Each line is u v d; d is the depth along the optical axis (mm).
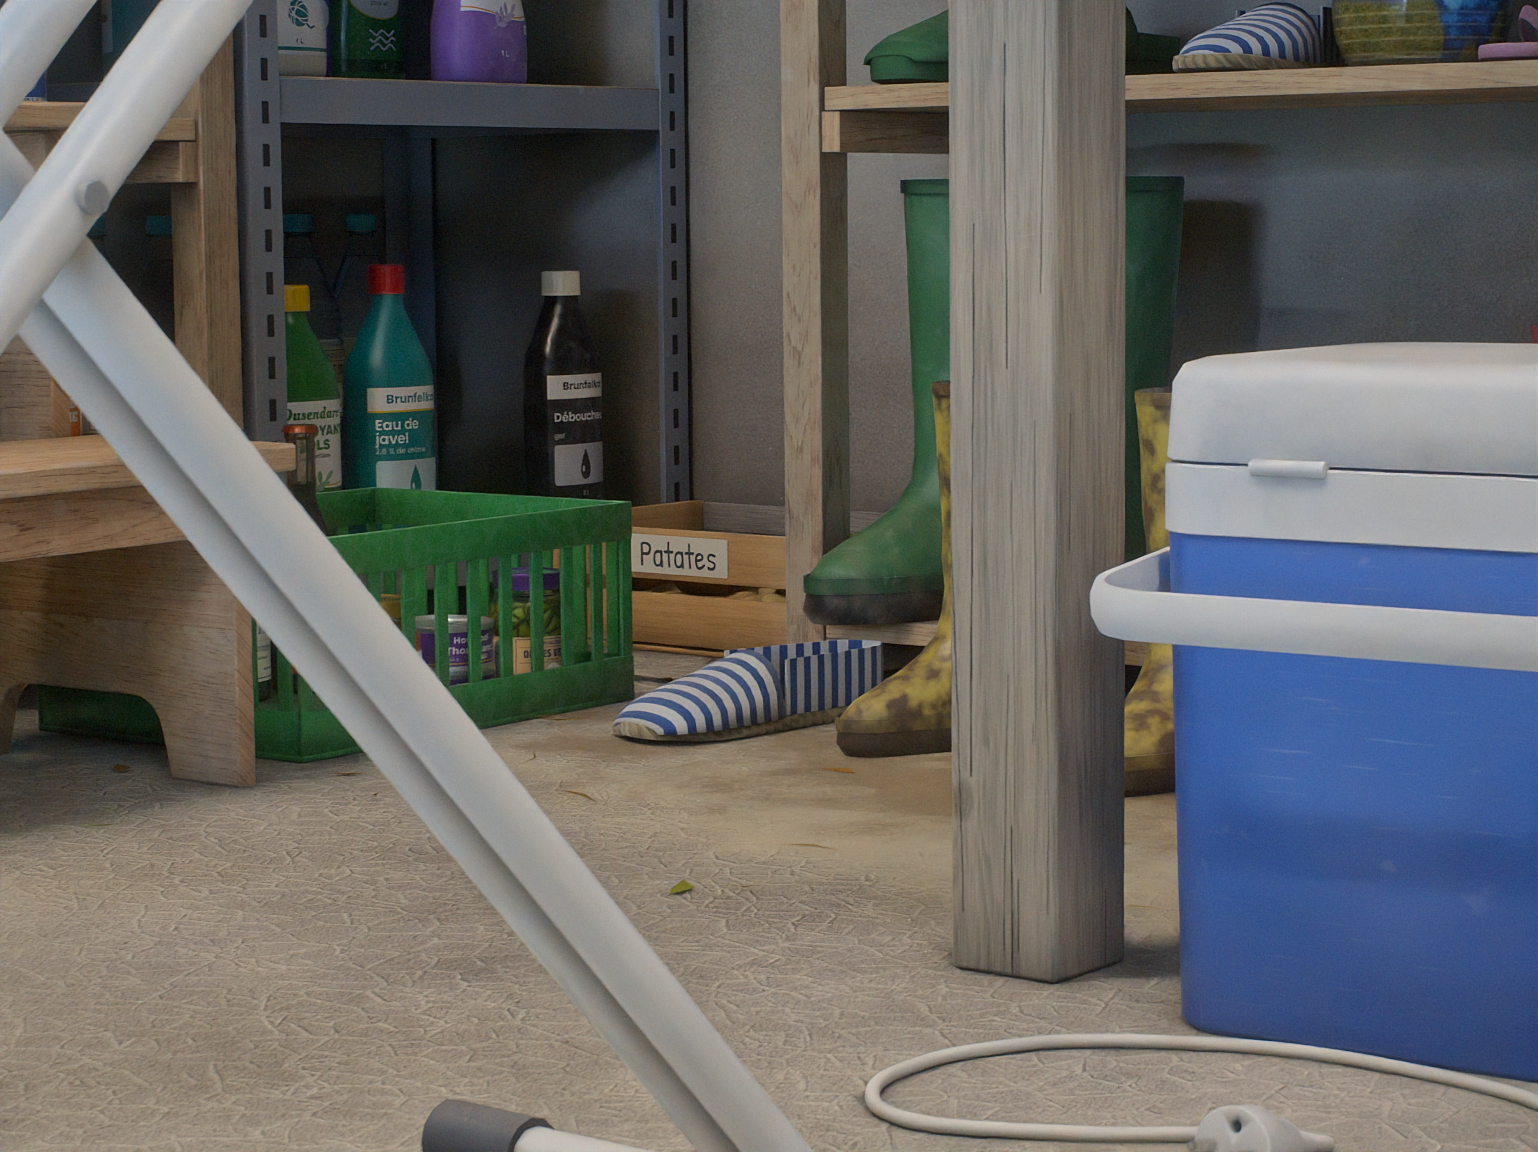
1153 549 2442
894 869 2119
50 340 1021
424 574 2996
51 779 2493
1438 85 2538
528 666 2793
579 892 1180
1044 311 1766
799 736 2655
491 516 2940
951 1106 1561
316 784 2459
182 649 2469
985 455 1798
